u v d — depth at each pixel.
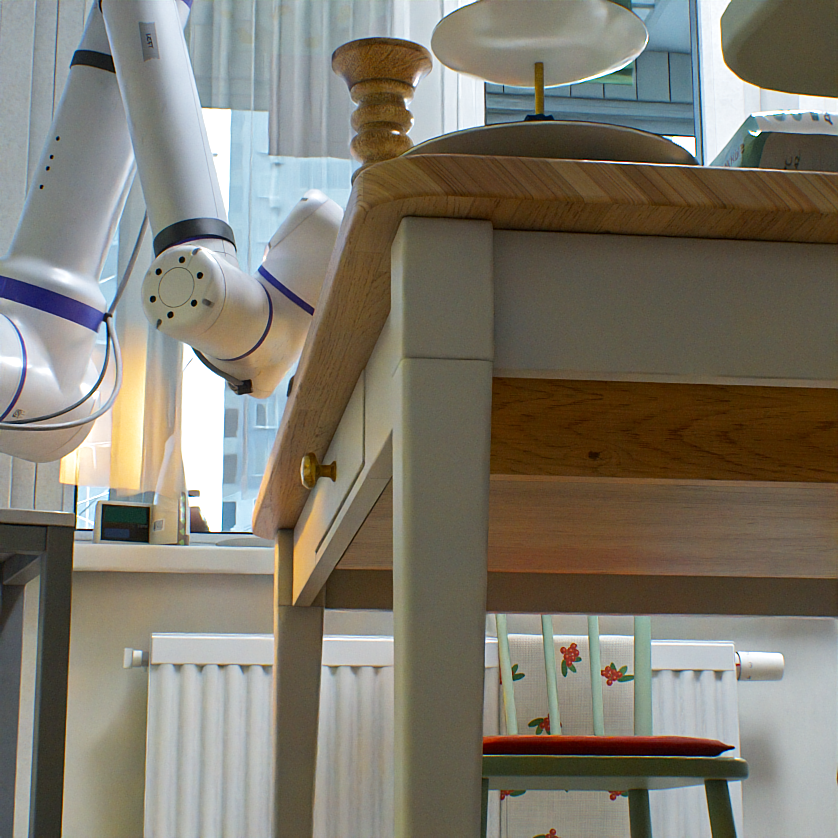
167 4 2.201
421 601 1.161
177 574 2.961
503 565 2.014
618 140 1.242
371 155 2.118
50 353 2.295
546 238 1.251
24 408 2.262
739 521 1.765
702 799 2.894
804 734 3.038
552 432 1.569
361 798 2.819
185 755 2.799
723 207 1.212
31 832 1.981
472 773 1.140
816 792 3.017
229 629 2.951
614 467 1.569
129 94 2.159
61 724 2.008
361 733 2.842
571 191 1.197
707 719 2.921
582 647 2.915
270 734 2.826
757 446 1.591
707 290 1.258
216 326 2.045
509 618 3.017
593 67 1.360
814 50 1.015
